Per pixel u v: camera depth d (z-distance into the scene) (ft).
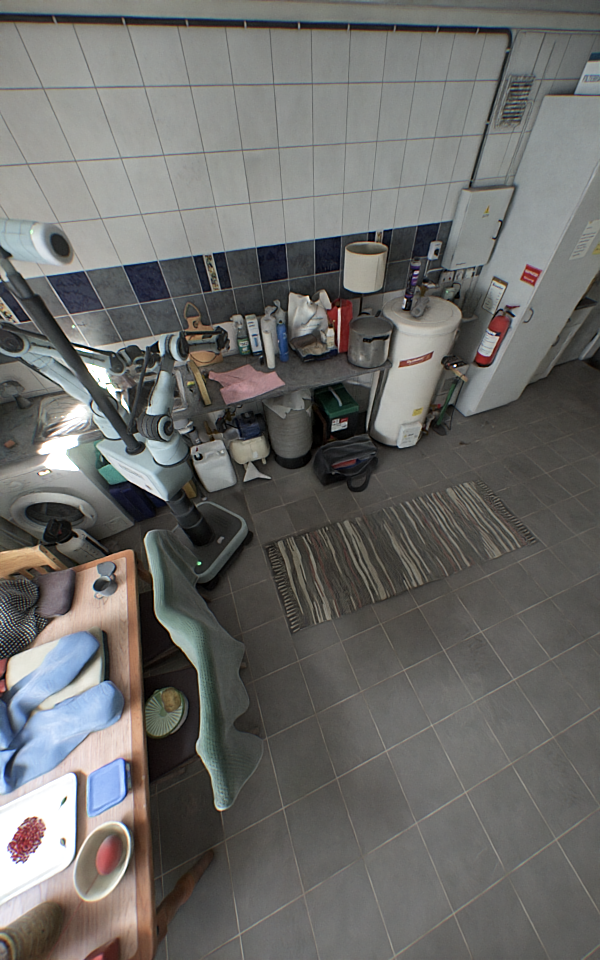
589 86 5.587
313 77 4.838
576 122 5.796
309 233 6.374
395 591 7.069
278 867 4.615
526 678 6.039
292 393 7.490
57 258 2.618
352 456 8.508
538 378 11.482
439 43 5.066
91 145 4.535
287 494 8.825
